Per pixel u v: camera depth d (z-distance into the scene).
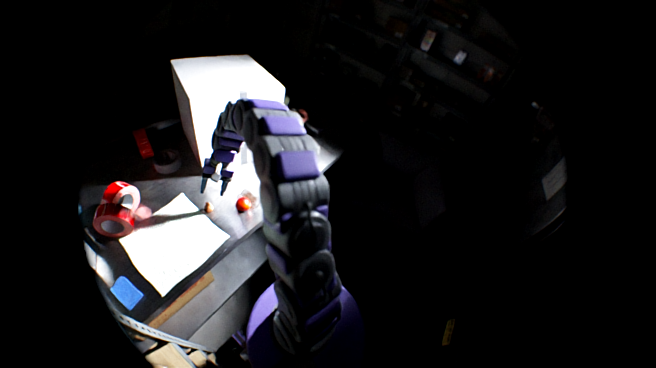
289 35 3.550
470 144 2.697
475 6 1.992
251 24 2.852
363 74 3.247
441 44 2.460
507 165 2.462
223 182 0.732
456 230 1.861
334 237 1.918
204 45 2.673
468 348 0.788
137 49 1.983
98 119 1.340
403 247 1.864
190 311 1.079
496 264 1.122
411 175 1.925
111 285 0.542
